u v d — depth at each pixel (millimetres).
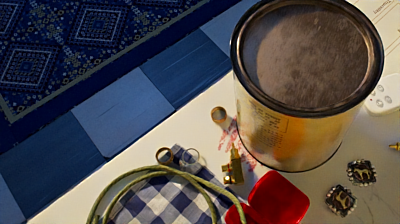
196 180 424
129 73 1510
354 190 419
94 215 415
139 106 1439
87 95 1463
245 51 334
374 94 457
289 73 322
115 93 1468
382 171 428
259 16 350
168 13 1645
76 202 423
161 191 424
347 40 336
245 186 425
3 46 1587
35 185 1308
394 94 455
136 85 1482
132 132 1389
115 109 1436
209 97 480
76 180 1311
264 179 420
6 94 1478
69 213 417
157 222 408
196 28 1602
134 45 1568
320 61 326
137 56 1541
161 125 463
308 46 334
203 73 1499
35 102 1458
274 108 299
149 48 1558
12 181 1317
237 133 455
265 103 305
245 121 373
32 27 1630
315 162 410
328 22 346
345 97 309
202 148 448
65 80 1500
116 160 444
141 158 444
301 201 406
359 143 445
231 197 386
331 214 408
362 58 326
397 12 533
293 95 312
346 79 317
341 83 316
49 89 1483
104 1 1688
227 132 456
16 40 1600
